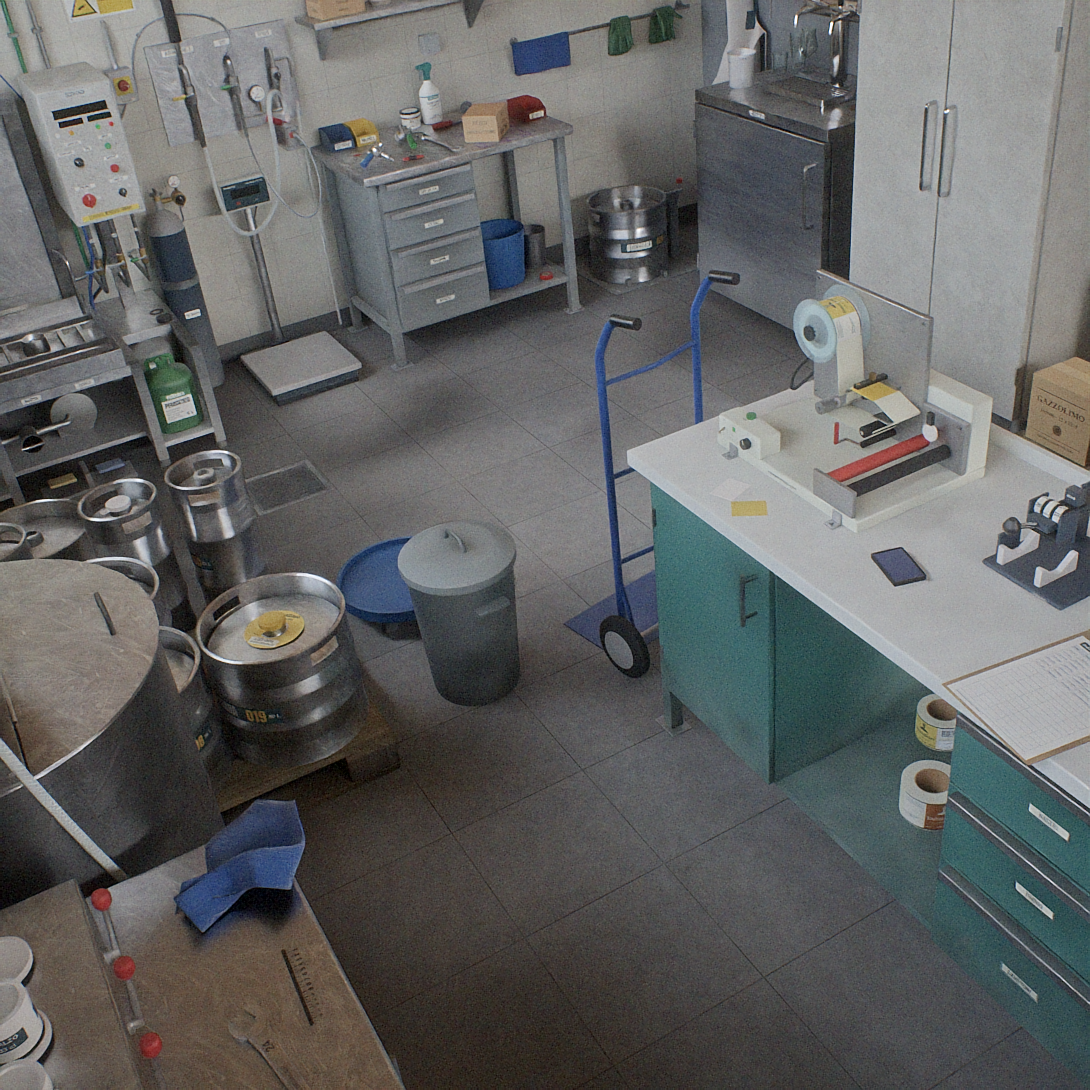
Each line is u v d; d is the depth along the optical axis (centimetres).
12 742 198.9
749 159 528.7
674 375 529.5
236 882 194.4
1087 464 415.1
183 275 533.1
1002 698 217.9
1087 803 201.1
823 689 297.2
